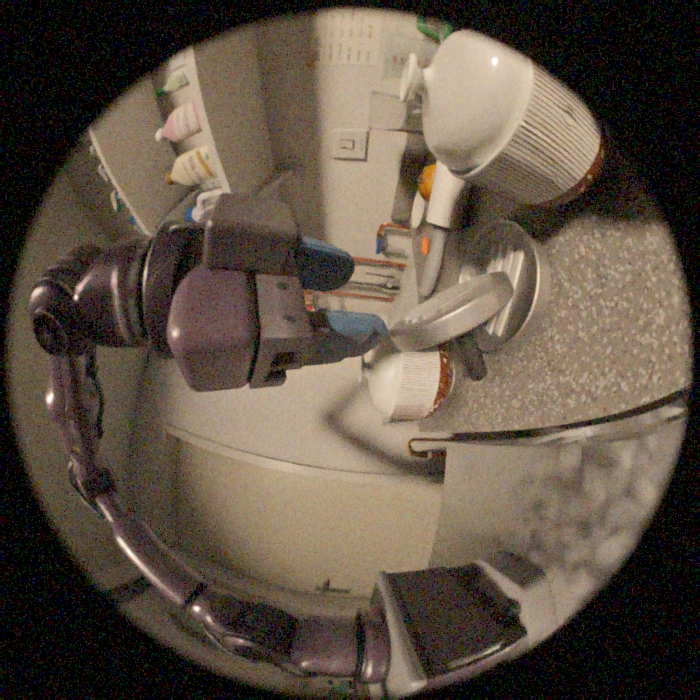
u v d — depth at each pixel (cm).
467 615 6.1
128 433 74.2
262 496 83.6
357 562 71.4
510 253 12.5
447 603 9.1
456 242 24.0
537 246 8.8
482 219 16.8
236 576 58.4
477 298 10.0
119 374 71.0
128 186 17.4
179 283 5.4
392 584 14.8
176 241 5.0
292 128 28.8
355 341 11.0
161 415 84.9
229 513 77.7
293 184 46.0
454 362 23.9
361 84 17.1
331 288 15.9
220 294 6.0
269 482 86.8
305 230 63.4
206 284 5.8
